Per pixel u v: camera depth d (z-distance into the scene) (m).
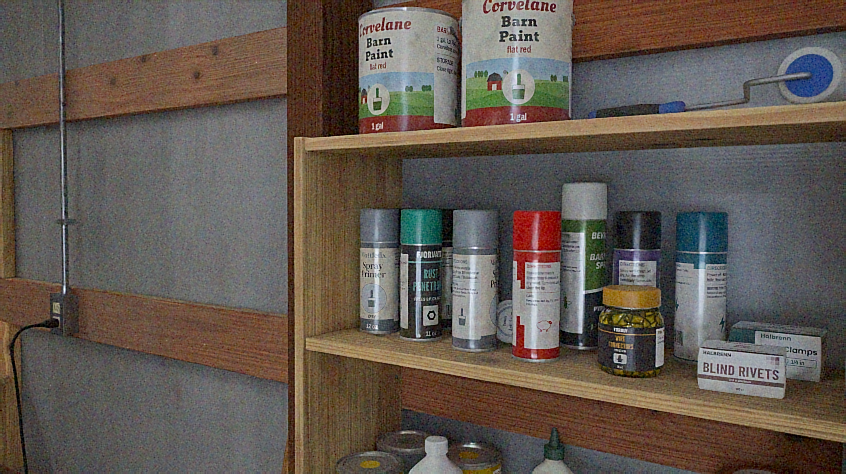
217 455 1.672
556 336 0.921
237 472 1.631
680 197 1.030
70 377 2.053
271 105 1.525
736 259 0.988
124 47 1.839
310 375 1.090
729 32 0.947
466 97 0.976
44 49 2.078
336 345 1.039
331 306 1.125
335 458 1.144
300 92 1.224
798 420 0.687
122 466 1.910
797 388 0.791
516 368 0.881
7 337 2.191
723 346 0.790
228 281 1.627
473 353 0.967
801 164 0.937
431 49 1.036
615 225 0.963
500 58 0.930
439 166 1.275
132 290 1.854
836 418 0.681
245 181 1.582
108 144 1.898
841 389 0.788
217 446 1.671
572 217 0.995
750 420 0.713
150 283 1.806
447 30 1.054
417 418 1.322
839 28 0.887
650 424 1.027
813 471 0.906
